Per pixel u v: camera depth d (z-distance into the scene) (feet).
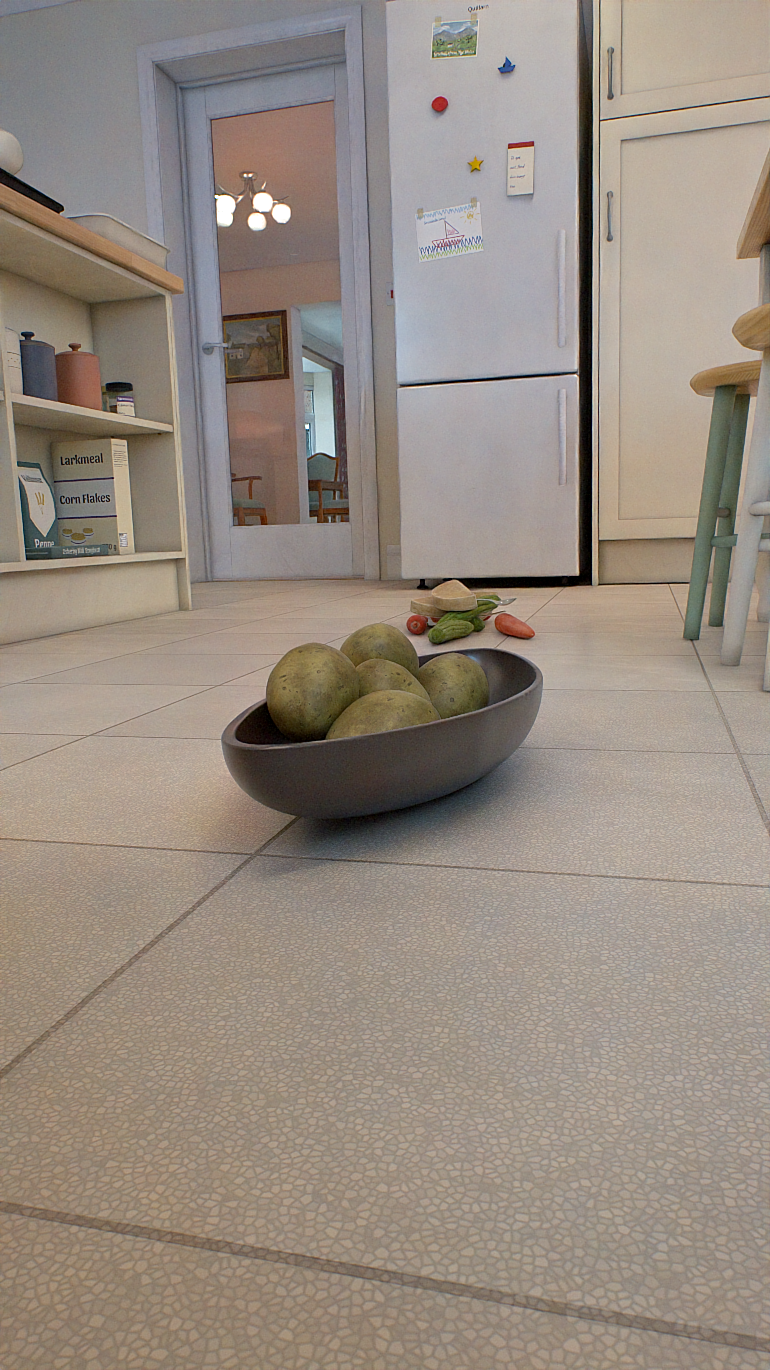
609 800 2.390
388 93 9.969
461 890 1.832
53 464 8.122
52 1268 0.915
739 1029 1.301
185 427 13.729
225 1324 0.844
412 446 10.486
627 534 10.237
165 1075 1.237
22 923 1.745
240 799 2.512
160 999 1.440
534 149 9.678
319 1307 0.859
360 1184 1.018
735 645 4.458
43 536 7.554
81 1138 1.113
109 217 7.494
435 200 10.010
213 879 1.935
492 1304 0.855
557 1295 0.863
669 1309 0.844
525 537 10.321
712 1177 1.011
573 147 9.579
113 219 7.545
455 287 10.097
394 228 10.166
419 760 2.071
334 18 12.015
